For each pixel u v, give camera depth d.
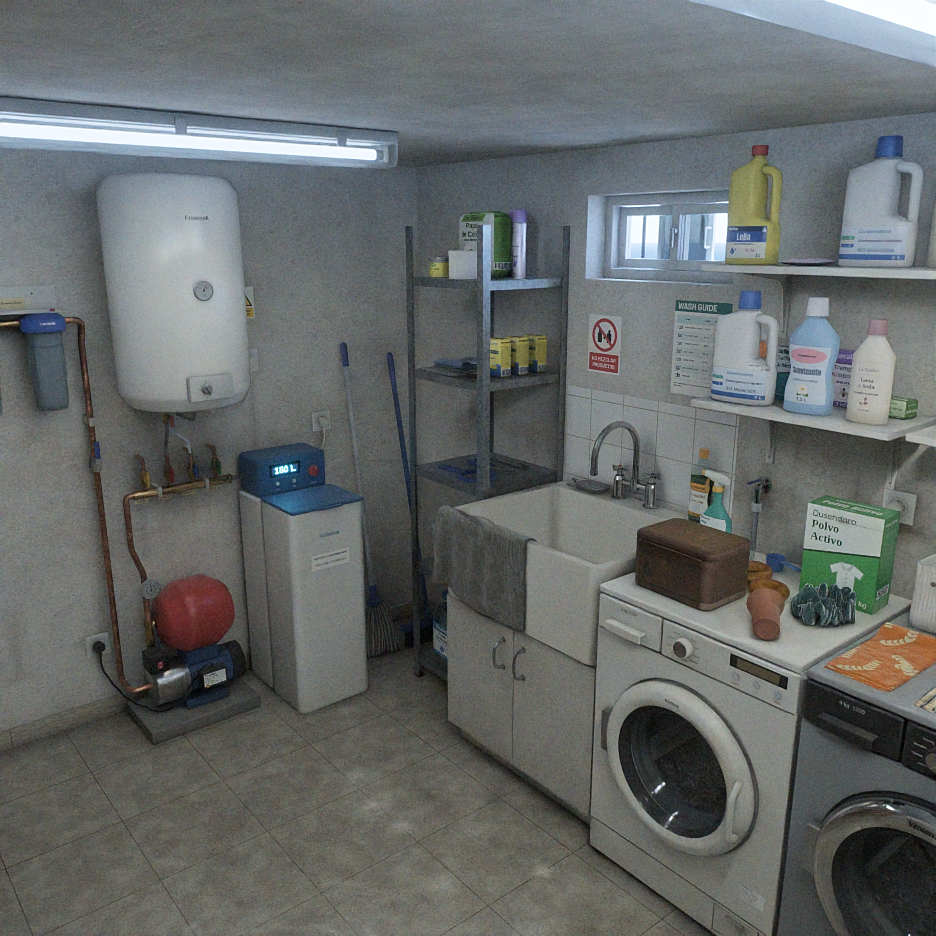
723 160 2.504
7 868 2.472
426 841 2.581
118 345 2.752
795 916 2.005
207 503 3.343
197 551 3.358
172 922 2.277
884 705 1.743
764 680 1.958
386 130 2.390
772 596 2.055
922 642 1.945
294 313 3.414
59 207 2.805
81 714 3.187
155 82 1.646
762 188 2.225
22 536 2.938
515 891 2.383
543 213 3.104
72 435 2.975
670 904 2.336
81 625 3.128
